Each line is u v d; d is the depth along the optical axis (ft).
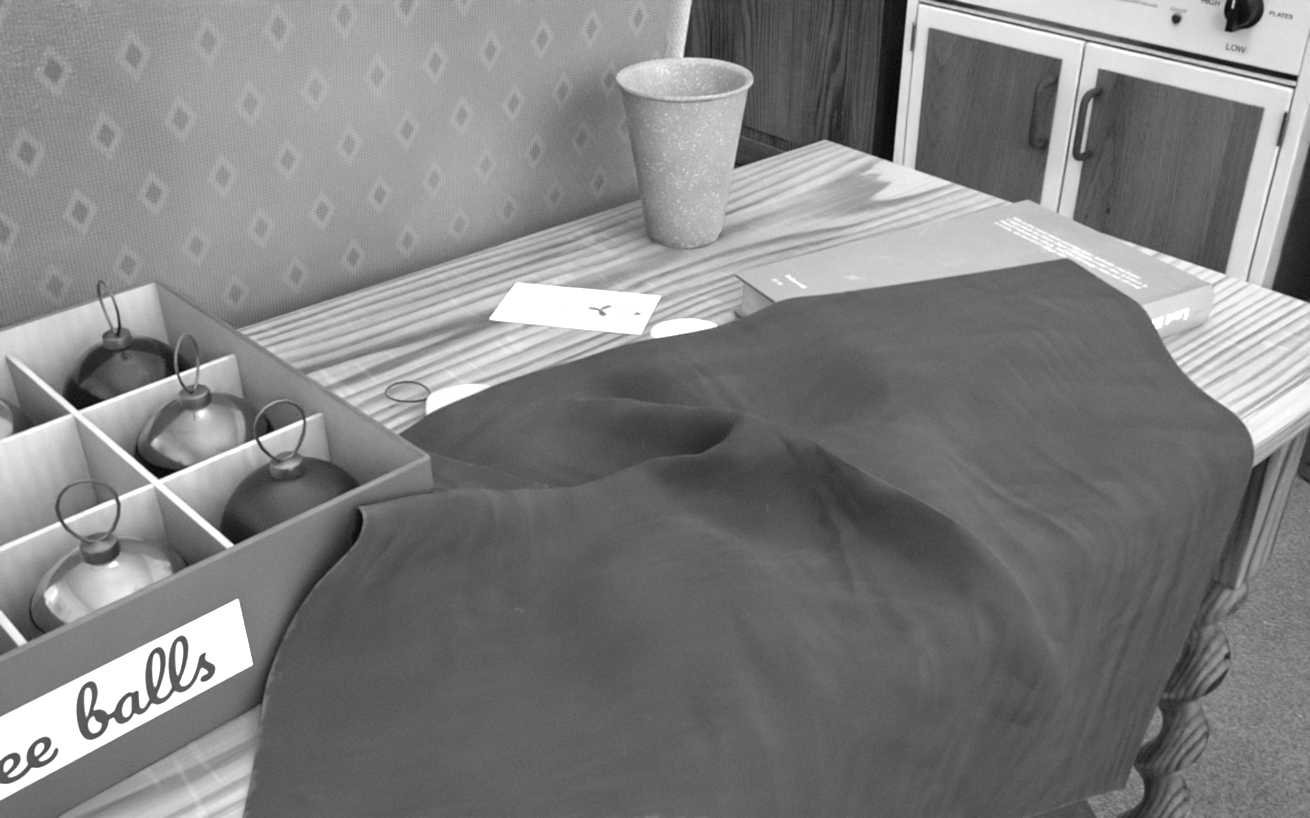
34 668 1.319
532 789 1.431
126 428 1.840
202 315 1.964
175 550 1.661
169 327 2.086
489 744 1.490
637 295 2.514
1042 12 6.468
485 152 2.768
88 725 1.389
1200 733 2.828
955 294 2.310
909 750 1.646
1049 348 2.159
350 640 1.579
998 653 1.704
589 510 1.840
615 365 2.190
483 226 2.886
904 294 2.312
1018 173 6.886
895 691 1.594
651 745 1.485
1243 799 4.457
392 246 2.744
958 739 1.730
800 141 8.578
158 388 1.853
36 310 2.285
